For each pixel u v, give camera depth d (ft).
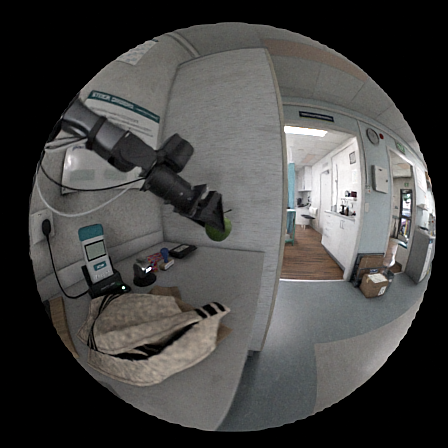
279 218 1.735
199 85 1.553
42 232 0.314
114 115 0.903
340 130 3.855
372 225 4.283
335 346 2.138
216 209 1.055
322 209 13.519
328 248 8.146
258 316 2.132
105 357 0.242
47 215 0.387
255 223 1.830
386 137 2.828
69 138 0.212
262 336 2.225
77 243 0.826
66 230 0.684
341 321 2.955
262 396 1.287
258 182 1.712
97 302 0.540
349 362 1.358
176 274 1.242
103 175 1.061
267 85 1.325
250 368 2.132
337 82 2.021
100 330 0.306
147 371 0.273
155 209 2.071
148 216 1.931
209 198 0.939
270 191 1.696
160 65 1.075
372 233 4.338
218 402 0.223
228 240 1.979
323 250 9.168
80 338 0.237
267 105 1.428
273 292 1.974
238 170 1.744
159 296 0.709
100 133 0.381
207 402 0.218
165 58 1.026
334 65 1.101
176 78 1.585
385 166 3.401
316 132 7.076
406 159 2.381
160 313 0.599
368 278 3.729
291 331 3.157
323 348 2.242
